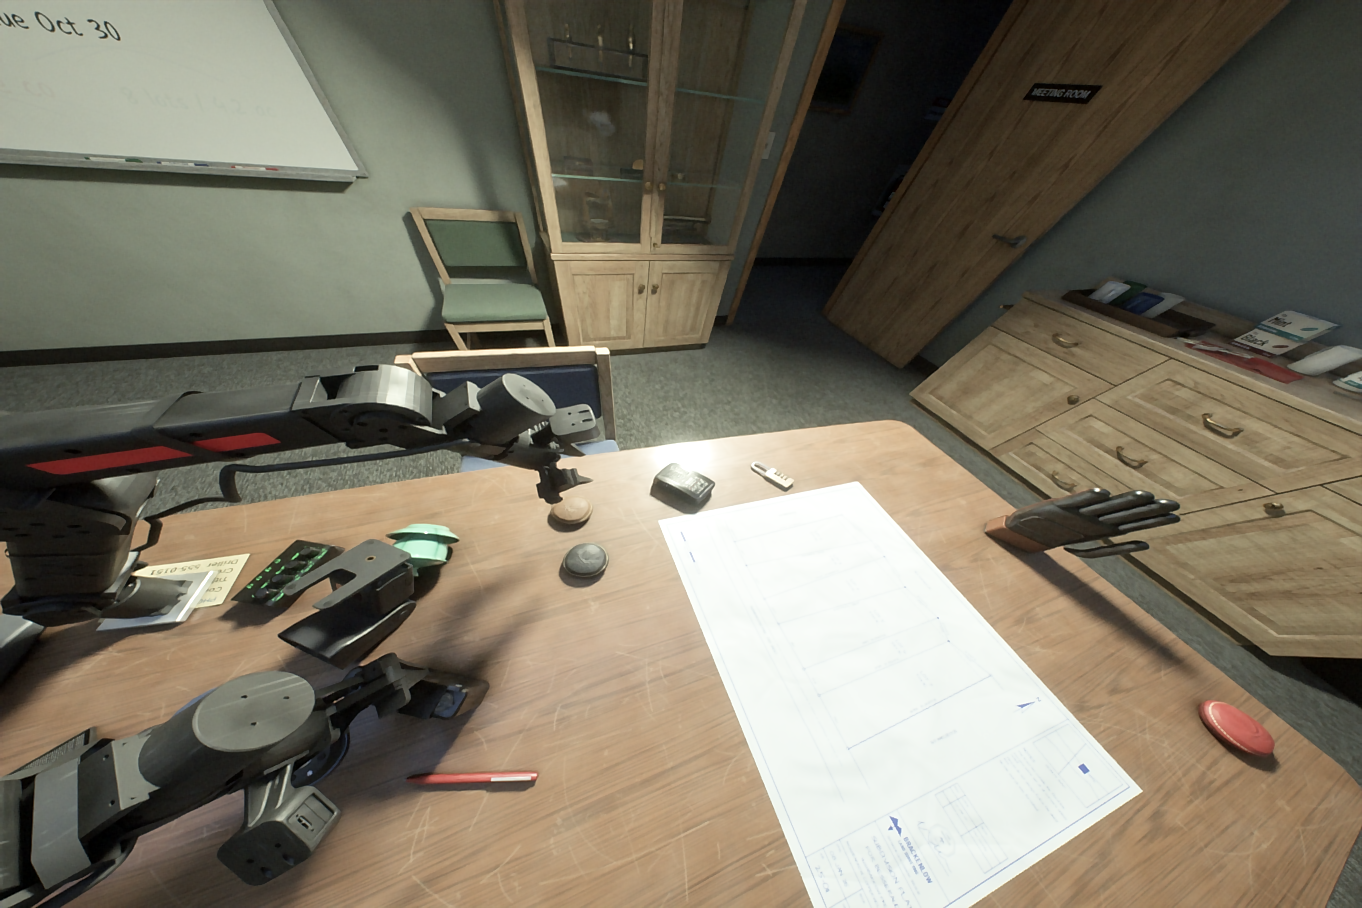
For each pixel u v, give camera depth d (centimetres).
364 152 132.2
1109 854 38.4
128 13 95.3
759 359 236.9
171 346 173.1
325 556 50.0
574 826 35.8
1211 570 124.6
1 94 100.7
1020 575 62.2
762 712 44.2
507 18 95.0
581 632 48.5
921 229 207.8
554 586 52.5
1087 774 43.1
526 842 34.8
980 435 181.1
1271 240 122.1
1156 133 136.8
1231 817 41.7
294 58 108.9
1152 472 130.9
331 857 32.9
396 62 115.7
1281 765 46.0
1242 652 125.9
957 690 48.2
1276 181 118.6
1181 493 126.3
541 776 38.2
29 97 102.3
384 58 114.3
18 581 30.8
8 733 36.3
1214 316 134.1
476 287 172.1
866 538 64.3
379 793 36.1
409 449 27.9
